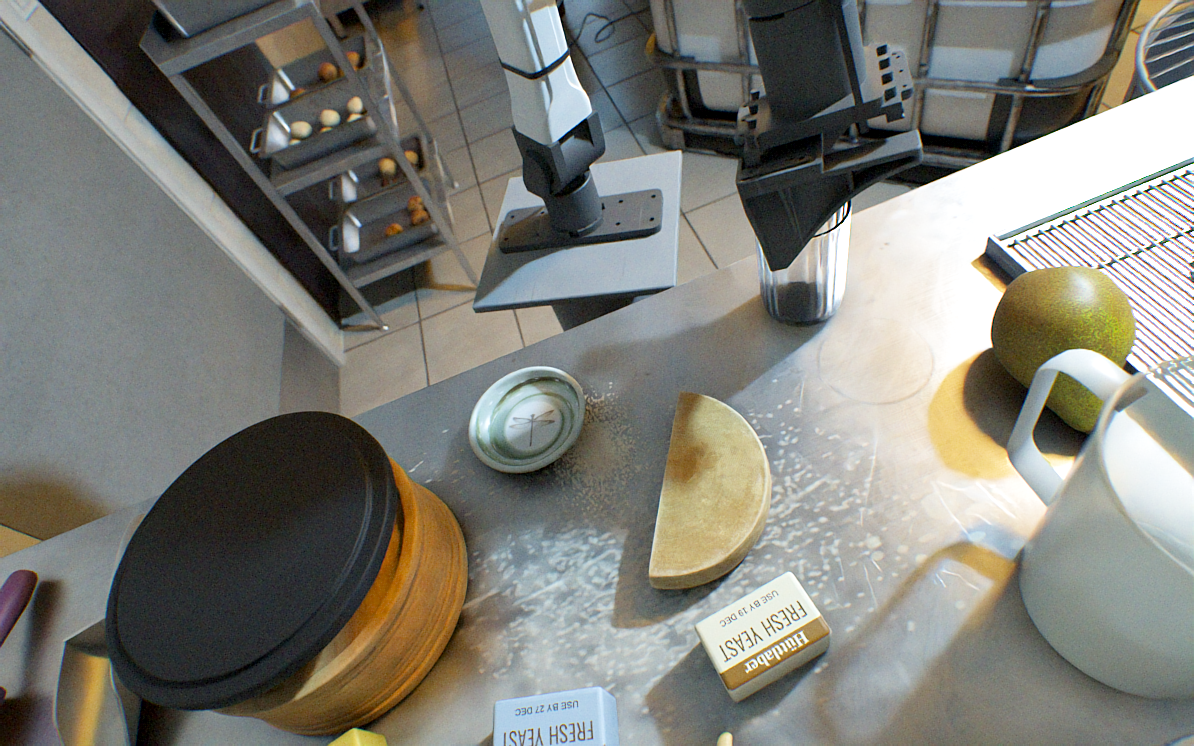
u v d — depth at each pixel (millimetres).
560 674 394
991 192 534
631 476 463
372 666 371
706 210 1964
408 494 409
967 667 342
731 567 396
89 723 447
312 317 1907
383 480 372
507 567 446
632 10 2889
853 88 340
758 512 394
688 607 398
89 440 980
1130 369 402
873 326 486
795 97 359
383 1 3783
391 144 1587
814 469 430
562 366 543
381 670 379
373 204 2011
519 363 558
